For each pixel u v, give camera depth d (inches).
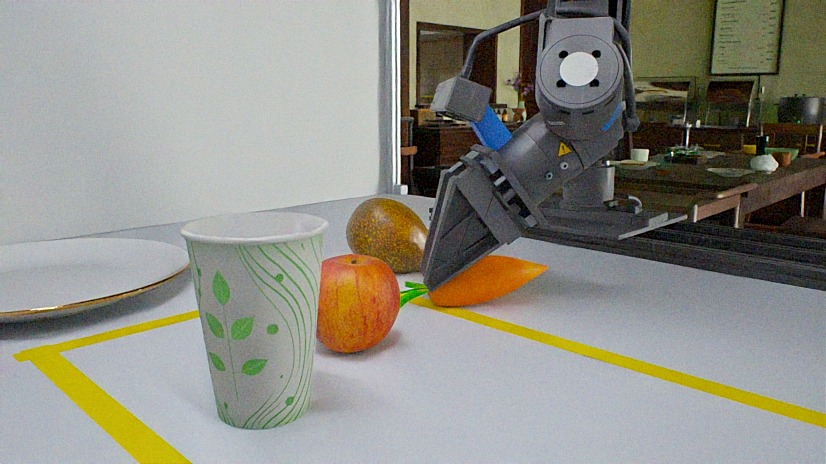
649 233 31.51
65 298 22.30
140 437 13.80
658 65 253.67
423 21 188.04
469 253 21.50
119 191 35.04
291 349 13.94
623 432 14.03
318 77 43.23
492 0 209.34
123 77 34.36
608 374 16.98
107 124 34.12
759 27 227.04
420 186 105.65
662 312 21.87
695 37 242.67
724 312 21.85
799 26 218.98
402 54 168.63
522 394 15.84
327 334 17.67
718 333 19.90
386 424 14.39
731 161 128.87
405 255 25.63
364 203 26.15
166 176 36.79
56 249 27.94
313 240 13.76
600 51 18.12
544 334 19.84
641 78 246.48
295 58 41.76
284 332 13.72
